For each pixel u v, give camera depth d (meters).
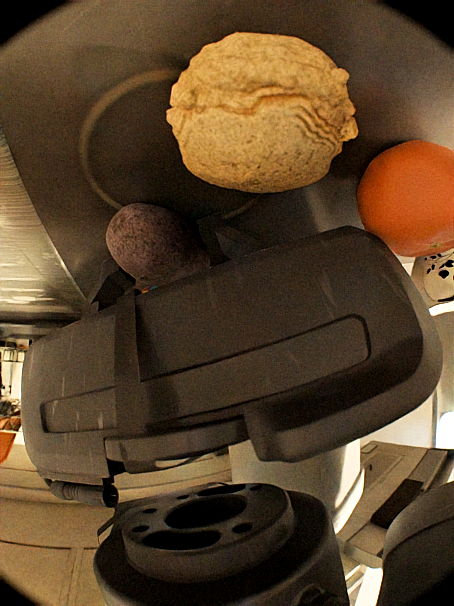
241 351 0.066
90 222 0.115
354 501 0.138
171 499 0.075
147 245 0.089
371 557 0.203
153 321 0.079
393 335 0.053
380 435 1.637
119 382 0.061
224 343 0.069
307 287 0.070
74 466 0.060
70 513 0.401
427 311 0.050
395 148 0.060
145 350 0.074
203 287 0.080
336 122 0.051
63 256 0.147
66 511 0.404
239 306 0.073
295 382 0.060
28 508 0.347
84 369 0.077
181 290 0.082
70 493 0.065
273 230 0.147
